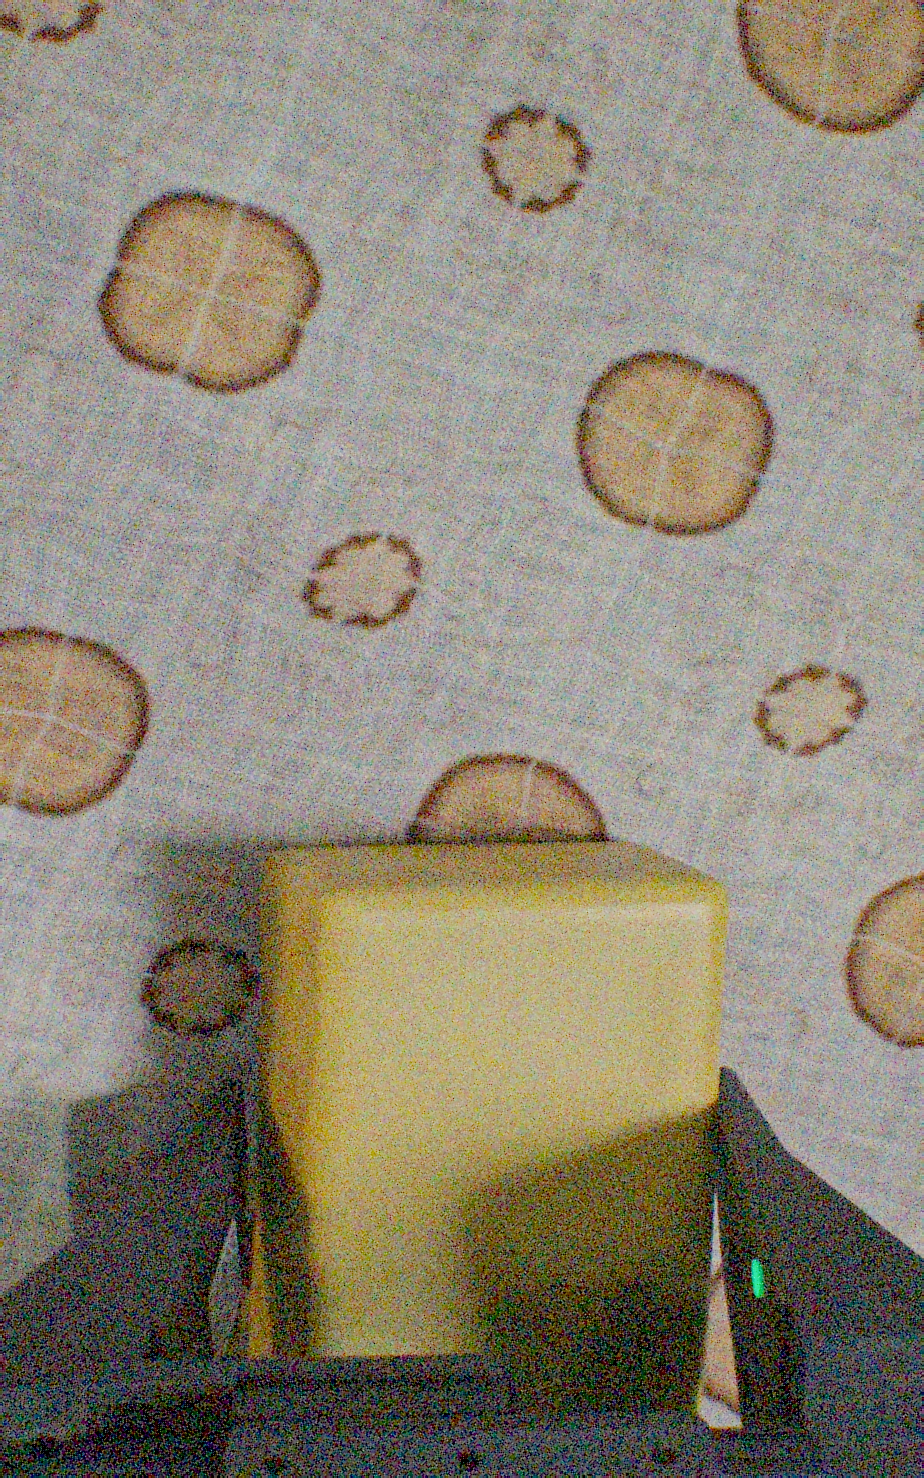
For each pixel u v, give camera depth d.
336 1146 0.374
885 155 0.411
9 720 0.391
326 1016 0.372
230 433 0.393
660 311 0.406
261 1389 0.322
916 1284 0.338
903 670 0.424
